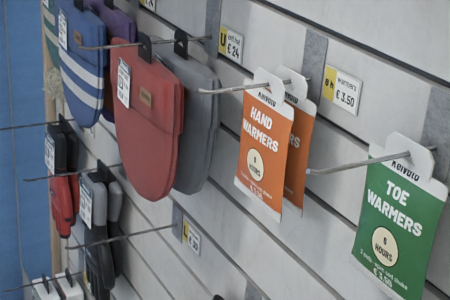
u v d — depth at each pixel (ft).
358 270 2.431
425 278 2.367
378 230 2.263
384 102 2.354
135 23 3.727
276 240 3.131
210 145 3.142
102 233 4.598
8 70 7.134
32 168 6.878
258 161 2.687
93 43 3.681
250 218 3.287
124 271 4.977
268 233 3.179
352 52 2.457
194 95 3.099
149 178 3.254
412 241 2.140
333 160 2.649
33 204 7.085
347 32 2.463
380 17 2.307
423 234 2.104
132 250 4.762
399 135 2.143
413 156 2.105
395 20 2.249
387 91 2.333
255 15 2.964
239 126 3.229
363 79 2.429
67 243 6.190
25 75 6.539
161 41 3.188
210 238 3.714
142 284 4.695
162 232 4.244
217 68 3.325
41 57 5.957
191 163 3.266
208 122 3.074
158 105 3.010
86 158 5.340
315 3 2.595
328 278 2.799
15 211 8.137
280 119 2.545
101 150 5.001
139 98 3.145
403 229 2.160
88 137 5.216
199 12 3.394
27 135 6.844
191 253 3.920
